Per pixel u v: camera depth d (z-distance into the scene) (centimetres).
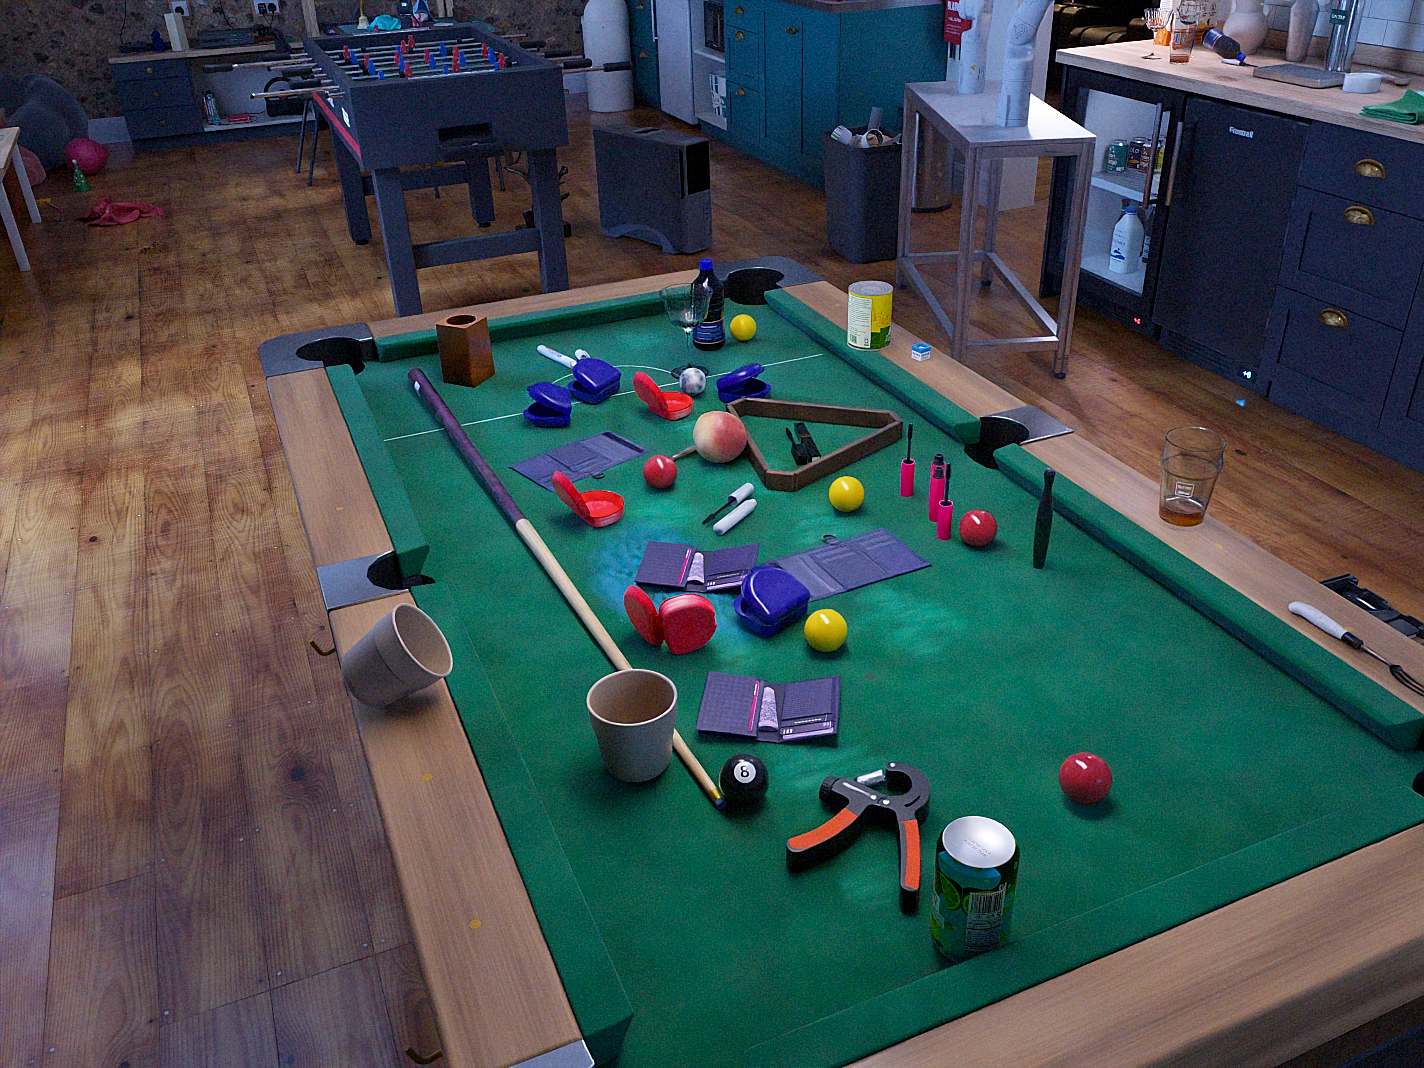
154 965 200.9
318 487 169.8
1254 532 311.7
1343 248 336.3
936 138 560.8
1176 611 144.0
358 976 197.7
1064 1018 90.8
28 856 223.6
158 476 358.3
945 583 150.8
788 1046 89.4
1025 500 168.7
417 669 120.5
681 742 124.0
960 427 182.2
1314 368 354.8
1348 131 325.6
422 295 494.9
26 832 229.1
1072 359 415.7
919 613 145.2
